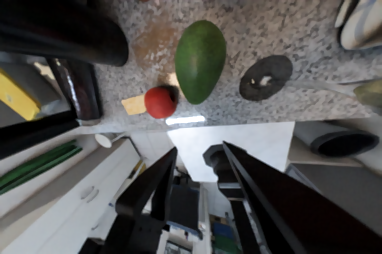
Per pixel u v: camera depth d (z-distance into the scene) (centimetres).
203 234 146.2
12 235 66.4
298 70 12.2
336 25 9.6
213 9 11.4
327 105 13.3
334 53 10.7
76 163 128.9
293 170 72.6
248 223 24.6
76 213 94.5
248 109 16.4
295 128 81.9
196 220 99.9
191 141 44.8
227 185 34.3
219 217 266.7
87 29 10.3
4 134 18.2
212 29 8.6
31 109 26.2
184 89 12.7
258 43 11.9
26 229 67.9
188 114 20.2
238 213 27.0
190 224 97.4
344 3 8.8
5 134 18.3
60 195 88.4
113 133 183.1
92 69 20.7
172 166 10.1
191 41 8.9
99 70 20.3
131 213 5.2
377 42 8.5
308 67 11.8
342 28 9.7
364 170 60.2
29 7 6.8
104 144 131.6
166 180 9.2
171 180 9.6
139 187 6.5
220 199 210.3
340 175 60.8
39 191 98.9
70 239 89.4
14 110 32.2
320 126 68.4
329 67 11.3
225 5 10.9
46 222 76.5
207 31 8.6
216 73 10.4
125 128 29.1
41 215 74.9
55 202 82.8
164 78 17.5
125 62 17.5
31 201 90.1
